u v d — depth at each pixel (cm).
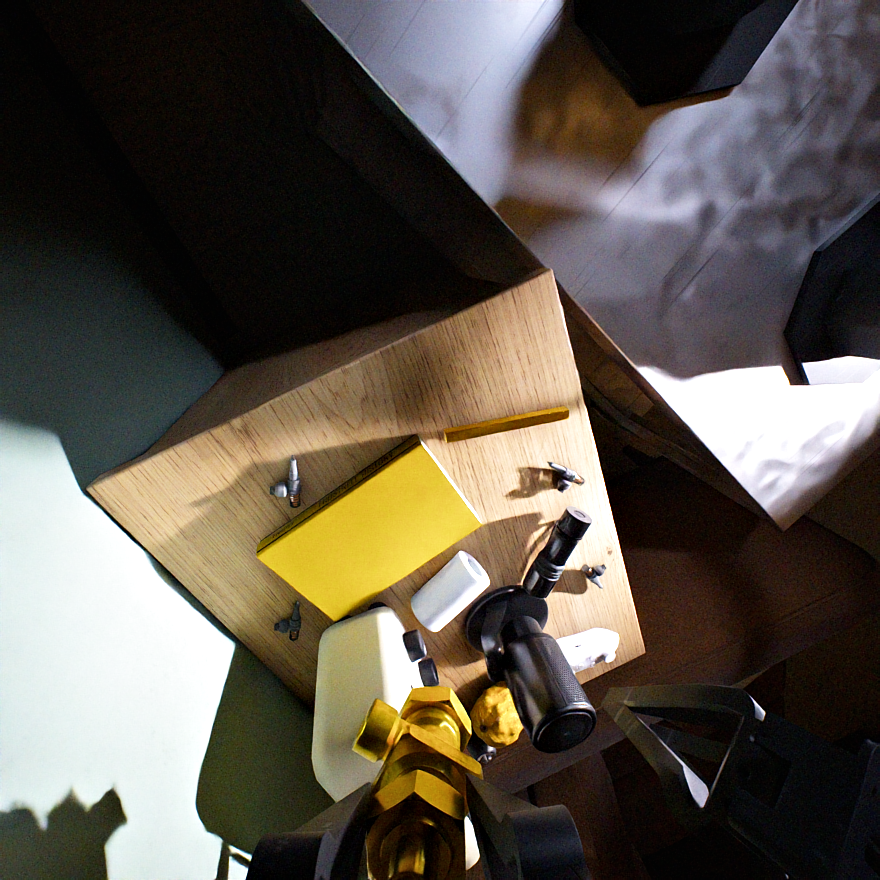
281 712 44.6
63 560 29.2
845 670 204.1
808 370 49.3
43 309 37.9
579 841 12.3
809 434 55.1
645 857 137.7
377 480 35.8
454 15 29.7
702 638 63.7
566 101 33.3
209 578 38.8
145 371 48.7
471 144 33.2
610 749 97.2
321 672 37.5
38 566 27.4
